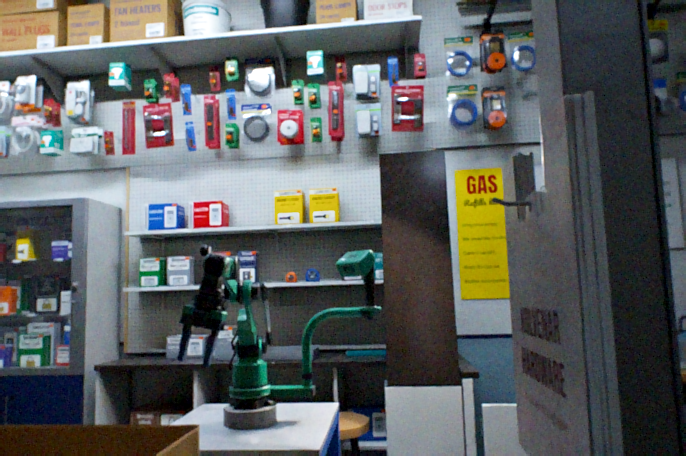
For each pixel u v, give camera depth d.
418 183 2.134
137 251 2.864
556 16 0.545
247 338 1.260
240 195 2.828
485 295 2.641
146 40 2.656
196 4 2.668
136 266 2.856
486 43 2.573
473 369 1.977
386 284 2.053
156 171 2.899
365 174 2.760
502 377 2.595
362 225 2.605
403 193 2.132
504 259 2.648
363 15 2.851
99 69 2.941
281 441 1.121
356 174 2.766
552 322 0.506
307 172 2.798
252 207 2.814
